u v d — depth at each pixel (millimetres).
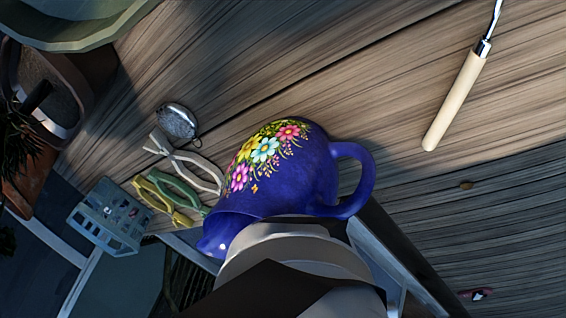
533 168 1175
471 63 204
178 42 300
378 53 245
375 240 1982
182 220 582
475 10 190
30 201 510
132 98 387
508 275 1821
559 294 1807
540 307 2029
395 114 283
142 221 674
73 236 893
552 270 1628
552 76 195
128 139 463
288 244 136
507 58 204
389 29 227
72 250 876
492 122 250
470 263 1850
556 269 1607
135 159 500
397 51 238
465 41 210
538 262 1618
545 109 218
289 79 294
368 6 220
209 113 362
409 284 2303
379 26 228
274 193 253
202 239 303
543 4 162
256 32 267
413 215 1682
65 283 833
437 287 2215
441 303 2411
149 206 622
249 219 334
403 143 304
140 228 603
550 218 1331
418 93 259
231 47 287
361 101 285
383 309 116
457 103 233
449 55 224
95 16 113
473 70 207
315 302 100
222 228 313
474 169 1309
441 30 212
